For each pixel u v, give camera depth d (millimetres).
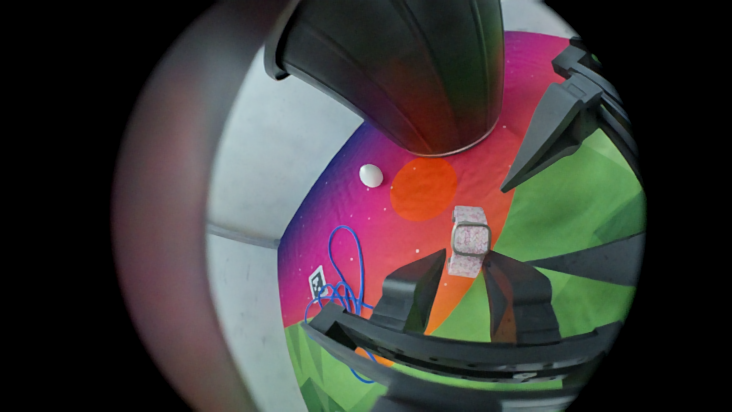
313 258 393
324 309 74
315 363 265
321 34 55
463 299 149
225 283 362
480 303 135
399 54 73
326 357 250
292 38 55
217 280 341
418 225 223
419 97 114
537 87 121
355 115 442
